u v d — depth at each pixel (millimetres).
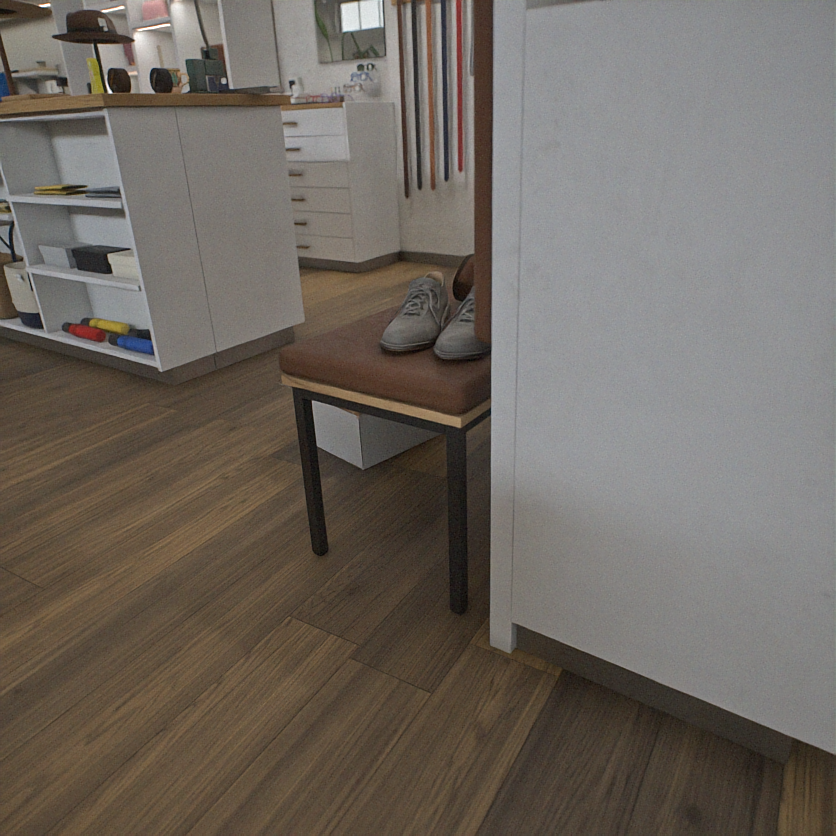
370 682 1063
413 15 3583
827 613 777
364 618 1202
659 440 819
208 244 2310
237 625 1197
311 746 958
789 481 748
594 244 778
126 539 1463
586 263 792
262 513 1541
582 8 696
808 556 766
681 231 719
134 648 1153
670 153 697
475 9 780
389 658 1110
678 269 734
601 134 730
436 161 3869
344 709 1016
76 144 2454
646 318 774
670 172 704
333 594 1266
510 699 1022
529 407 910
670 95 678
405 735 969
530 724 979
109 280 2259
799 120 625
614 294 786
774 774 891
